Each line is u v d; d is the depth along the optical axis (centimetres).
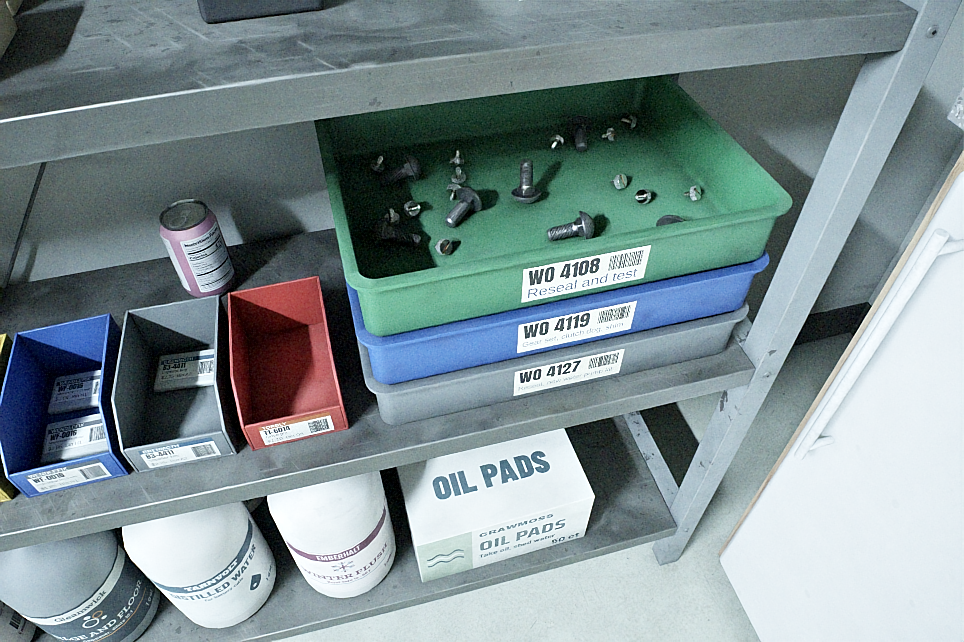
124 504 61.7
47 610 75.7
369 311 55.1
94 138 35.7
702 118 70.1
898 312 57.4
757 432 132.5
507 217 68.7
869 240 128.1
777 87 94.9
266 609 93.8
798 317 67.8
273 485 64.7
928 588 64.2
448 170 74.6
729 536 109.7
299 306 74.9
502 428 68.2
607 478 108.7
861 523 72.8
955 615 61.2
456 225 67.8
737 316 69.2
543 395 70.8
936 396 59.5
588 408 69.8
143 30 41.1
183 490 62.8
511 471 95.0
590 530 102.4
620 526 102.9
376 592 95.7
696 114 70.9
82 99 34.9
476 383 66.1
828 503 78.1
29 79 36.7
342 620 94.1
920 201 123.5
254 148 80.5
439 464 95.7
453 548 91.0
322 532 79.6
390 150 77.4
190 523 76.8
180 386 70.3
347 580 90.0
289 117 38.1
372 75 37.6
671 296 64.5
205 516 77.9
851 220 58.5
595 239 56.1
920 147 112.4
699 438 131.6
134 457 62.1
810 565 83.9
